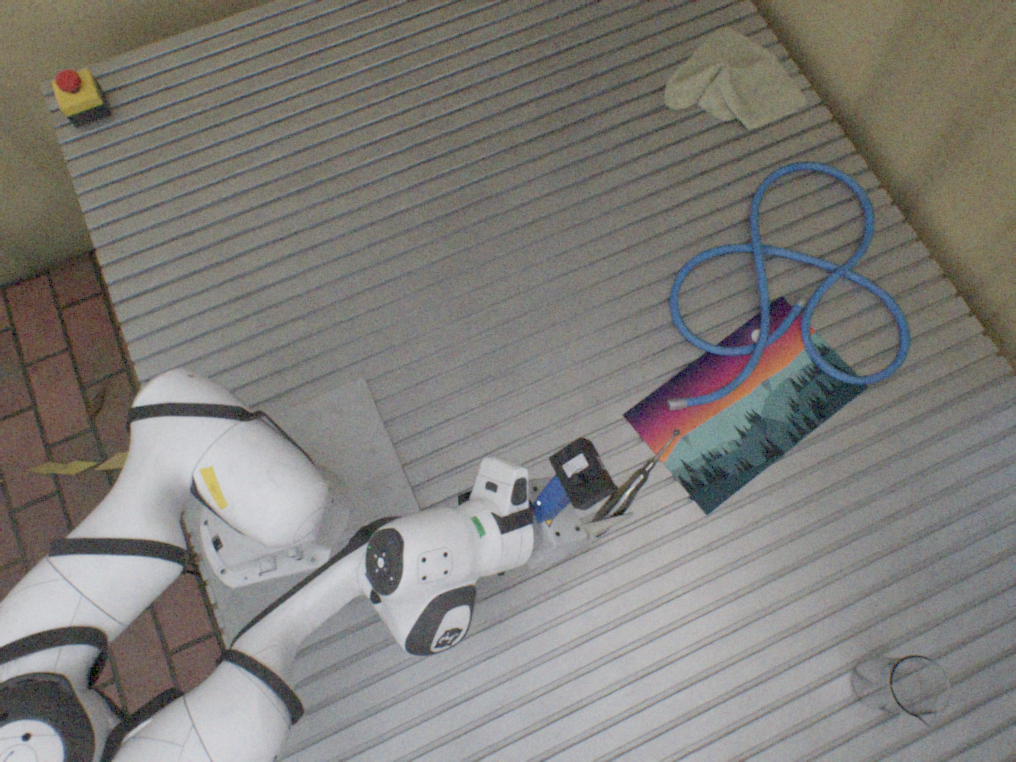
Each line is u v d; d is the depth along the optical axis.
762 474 1.257
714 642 1.176
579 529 0.963
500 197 1.423
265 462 0.861
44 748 0.706
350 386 1.295
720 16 1.551
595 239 1.402
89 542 0.806
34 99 1.786
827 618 1.186
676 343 1.332
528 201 1.424
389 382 1.311
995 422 1.283
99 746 0.772
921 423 1.283
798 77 1.503
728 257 1.382
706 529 1.230
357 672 1.166
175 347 1.346
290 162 1.450
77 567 0.797
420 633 0.878
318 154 1.455
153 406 0.880
